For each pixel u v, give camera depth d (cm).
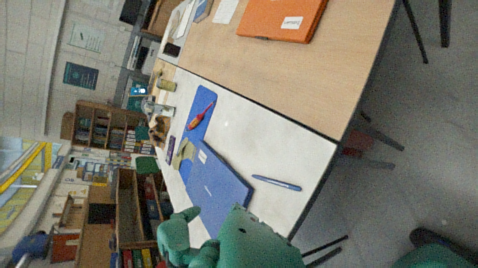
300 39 37.4
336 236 90.3
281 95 42.0
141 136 206.1
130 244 163.1
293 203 34.3
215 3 89.4
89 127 341.7
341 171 96.4
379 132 47.1
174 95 113.9
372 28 27.3
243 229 12.9
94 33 289.9
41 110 285.5
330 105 32.0
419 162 67.9
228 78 62.9
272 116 43.2
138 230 192.9
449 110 61.6
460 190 55.3
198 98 80.1
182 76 107.8
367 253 76.1
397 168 74.7
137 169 156.5
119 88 348.2
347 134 29.9
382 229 73.9
